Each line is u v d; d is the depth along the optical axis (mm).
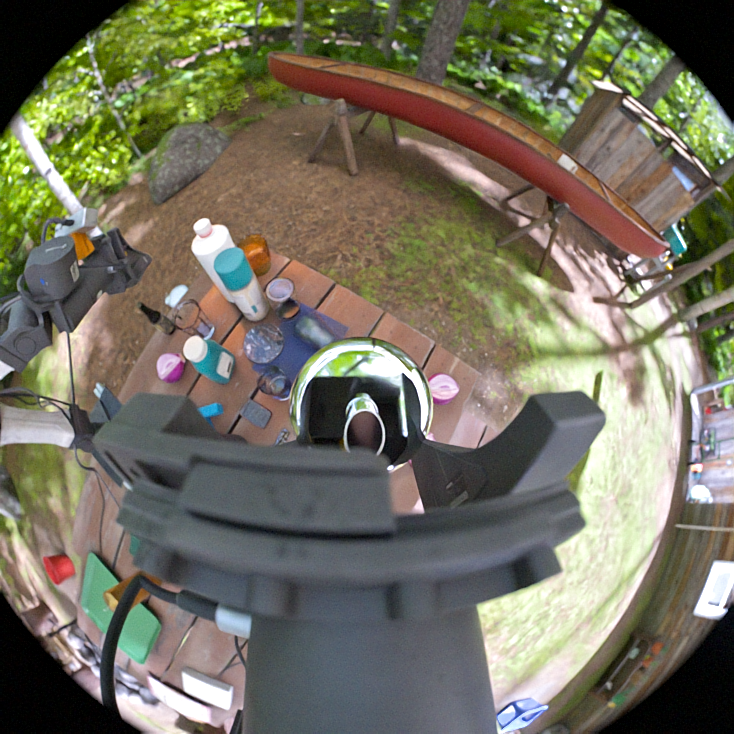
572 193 1100
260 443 477
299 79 1119
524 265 1778
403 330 594
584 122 1412
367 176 1812
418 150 2112
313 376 114
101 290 195
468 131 1104
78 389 964
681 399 1978
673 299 2986
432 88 1277
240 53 3208
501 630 921
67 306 137
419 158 2048
